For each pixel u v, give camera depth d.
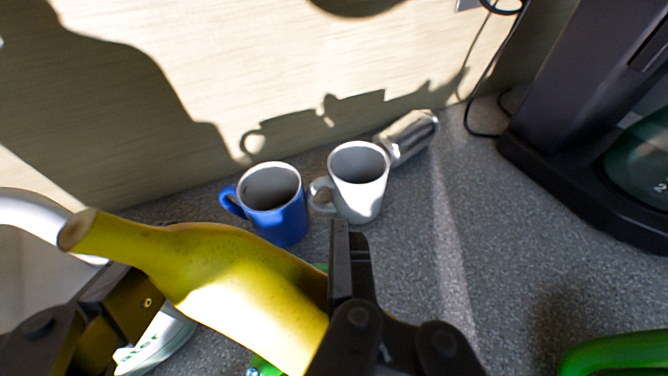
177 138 0.376
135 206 0.421
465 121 0.473
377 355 0.061
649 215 0.340
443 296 0.326
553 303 0.318
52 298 0.198
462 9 0.413
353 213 0.364
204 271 0.079
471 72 0.530
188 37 0.298
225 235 0.087
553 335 0.297
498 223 0.388
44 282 0.205
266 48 0.340
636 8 0.268
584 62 0.321
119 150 0.354
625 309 0.312
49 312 0.066
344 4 0.341
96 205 0.397
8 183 0.327
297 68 0.375
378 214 0.402
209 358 0.291
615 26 0.286
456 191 0.426
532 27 0.511
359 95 0.455
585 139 0.415
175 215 0.408
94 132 0.326
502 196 0.418
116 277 0.076
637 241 0.348
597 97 0.324
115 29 0.268
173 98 0.336
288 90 0.394
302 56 0.366
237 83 0.356
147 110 0.334
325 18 0.343
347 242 0.088
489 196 0.418
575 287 0.329
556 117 0.371
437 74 0.496
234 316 0.085
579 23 0.312
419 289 0.332
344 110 0.465
